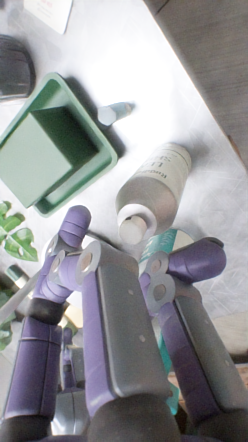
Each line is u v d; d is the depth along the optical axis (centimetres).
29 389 10.8
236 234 34.1
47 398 10.9
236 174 30.4
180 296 11.6
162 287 12.4
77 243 16.6
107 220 40.5
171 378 171.6
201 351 9.4
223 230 34.5
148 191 18.8
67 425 33.6
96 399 6.3
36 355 11.9
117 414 5.7
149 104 30.1
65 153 28.9
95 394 6.3
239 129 104.8
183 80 27.7
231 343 164.7
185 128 30.0
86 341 7.7
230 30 91.0
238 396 8.3
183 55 99.4
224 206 32.8
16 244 50.5
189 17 93.2
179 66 27.2
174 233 34.6
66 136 30.7
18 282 53.9
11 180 33.1
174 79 27.9
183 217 35.6
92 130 33.7
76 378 39.4
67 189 39.9
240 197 31.6
